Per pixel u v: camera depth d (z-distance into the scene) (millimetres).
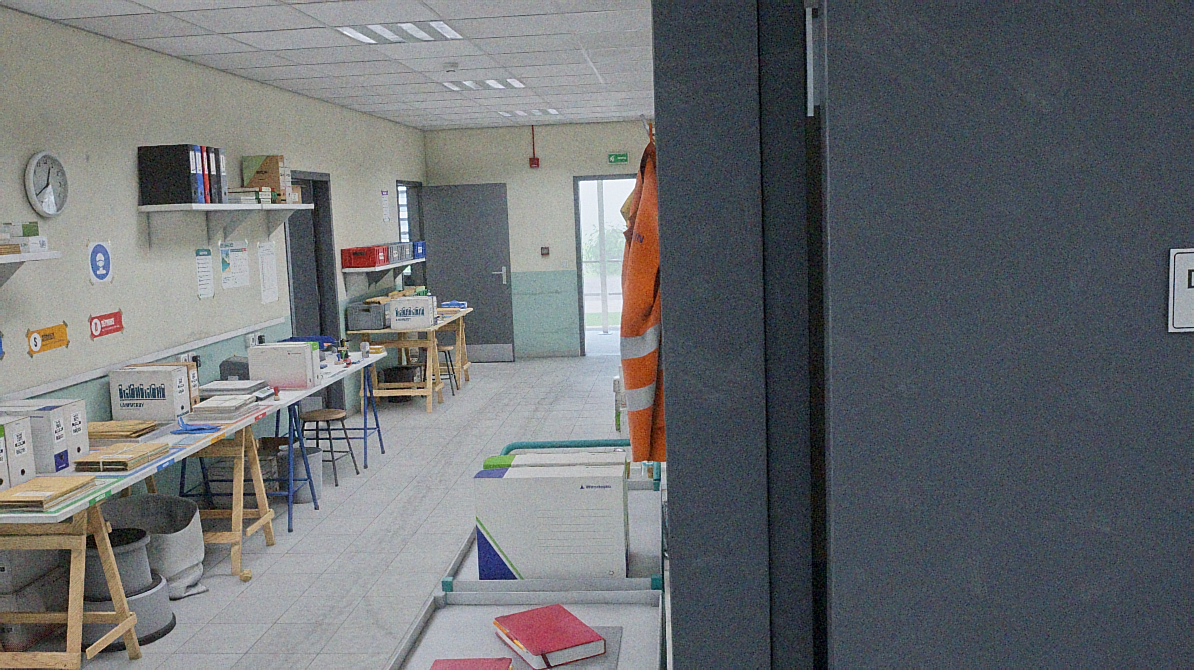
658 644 1936
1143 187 912
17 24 4522
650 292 2243
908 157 925
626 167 11760
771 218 986
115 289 5271
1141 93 902
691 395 999
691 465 1007
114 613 4015
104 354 5151
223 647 4152
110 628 4138
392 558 5171
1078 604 961
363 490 6490
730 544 1013
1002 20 904
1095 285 925
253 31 5293
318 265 8641
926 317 940
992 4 903
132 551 4240
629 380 2284
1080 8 898
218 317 6452
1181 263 915
